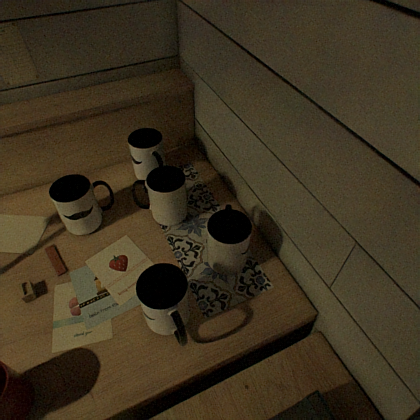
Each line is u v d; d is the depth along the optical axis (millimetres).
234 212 650
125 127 855
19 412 493
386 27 327
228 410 554
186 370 560
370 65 357
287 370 597
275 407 557
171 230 764
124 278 679
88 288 663
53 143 799
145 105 837
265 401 563
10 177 812
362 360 549
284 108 527
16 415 489
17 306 638
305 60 448
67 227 736
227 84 683
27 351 581
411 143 342
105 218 790
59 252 724
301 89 475
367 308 495
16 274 686
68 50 764
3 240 743
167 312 521
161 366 565
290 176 576
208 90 784
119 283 671
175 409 555
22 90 780
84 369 561
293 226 621
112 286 666
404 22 309
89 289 662
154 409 679
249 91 611
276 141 581
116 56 820
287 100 513
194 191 850
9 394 462
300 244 619
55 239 748
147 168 826
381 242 425
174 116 898
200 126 913
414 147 340
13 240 743
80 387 542
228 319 621
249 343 591
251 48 559
